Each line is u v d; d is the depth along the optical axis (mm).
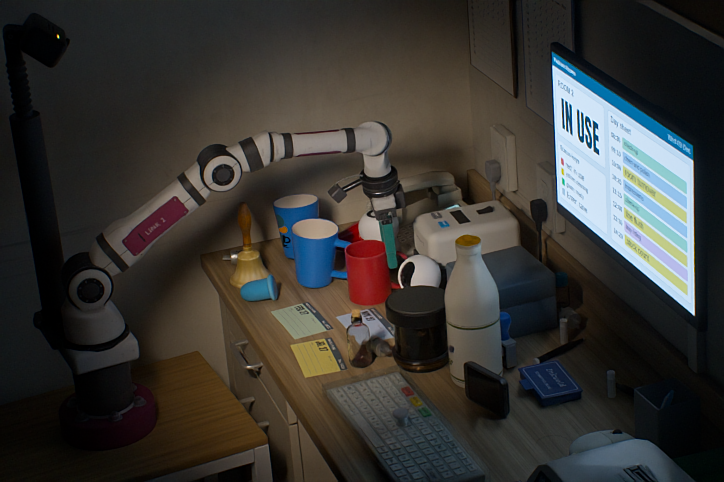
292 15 3477
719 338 2812
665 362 2974
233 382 3672
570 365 3057
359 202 3672
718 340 2816
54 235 3173
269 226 3622
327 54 3531
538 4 3193
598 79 2812
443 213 3360
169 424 3248
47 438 3238
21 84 3061
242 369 3551
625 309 3099
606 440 2756
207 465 3152
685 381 2915
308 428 2957
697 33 2634
